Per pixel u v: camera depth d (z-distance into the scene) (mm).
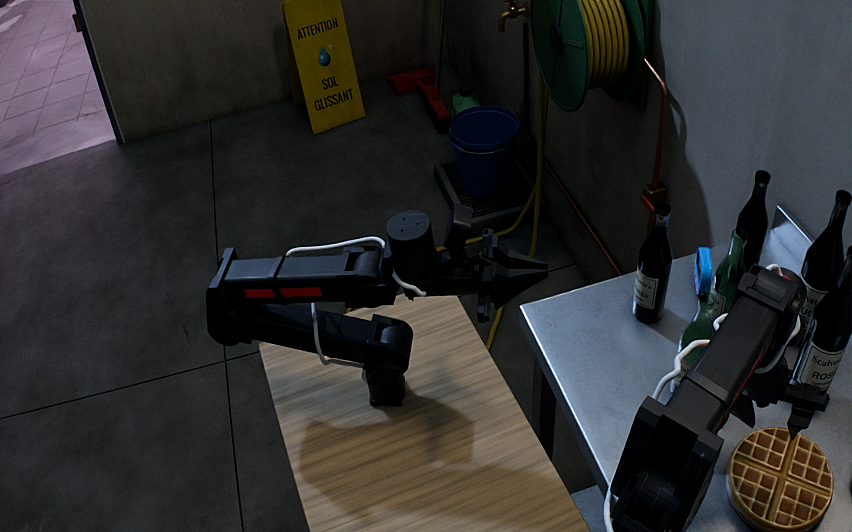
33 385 2491
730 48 1452
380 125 3546
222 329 1099
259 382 2433
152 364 2530
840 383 1133
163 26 3396
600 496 1735
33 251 3092
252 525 2035
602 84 1901
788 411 1110
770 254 1381
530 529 1005
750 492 975
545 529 1003
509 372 2374
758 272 808
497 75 3155
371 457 1120
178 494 2125
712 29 1500
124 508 2093
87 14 3232
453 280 1002
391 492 1071
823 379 1056
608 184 2269
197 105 3699
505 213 2856
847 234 1212
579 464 2094
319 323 1118
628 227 2193
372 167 3290
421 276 1001
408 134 3463
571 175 2569
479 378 1216
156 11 3340
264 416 2326
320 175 3283
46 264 3012
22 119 4097
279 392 1230
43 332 2696
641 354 1235
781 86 1313
